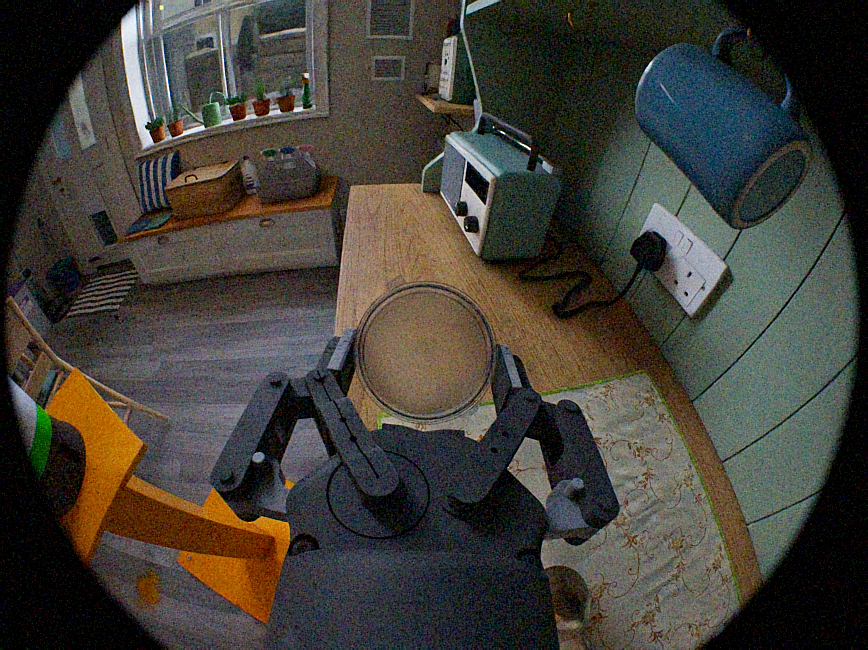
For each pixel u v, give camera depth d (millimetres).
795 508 114
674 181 297
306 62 1411
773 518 138
